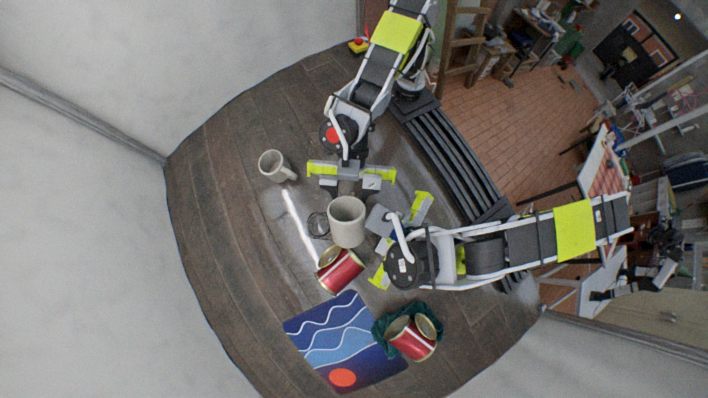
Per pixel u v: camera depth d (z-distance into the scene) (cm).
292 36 62.3
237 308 56.9
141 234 41.5
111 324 16.1
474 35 118.6
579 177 71.7
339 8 58.5
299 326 56.3
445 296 58.4
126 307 23.1
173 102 50.0
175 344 33.2
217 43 44.2
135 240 37.5
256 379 50.7
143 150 50.6
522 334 53.6
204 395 28.5
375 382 51.9
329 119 32.6
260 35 53.3
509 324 55.1
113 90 23.8
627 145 71.1
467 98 165.8
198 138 70.0
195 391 27.1
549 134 162.0
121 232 31.8
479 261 21.4
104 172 28.5
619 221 12.1
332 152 35.2
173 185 65.8
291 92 72.9
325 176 45.2
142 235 41.8
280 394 49.7
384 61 30.9
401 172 66.1
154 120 48.5
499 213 57.3
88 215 19.8
